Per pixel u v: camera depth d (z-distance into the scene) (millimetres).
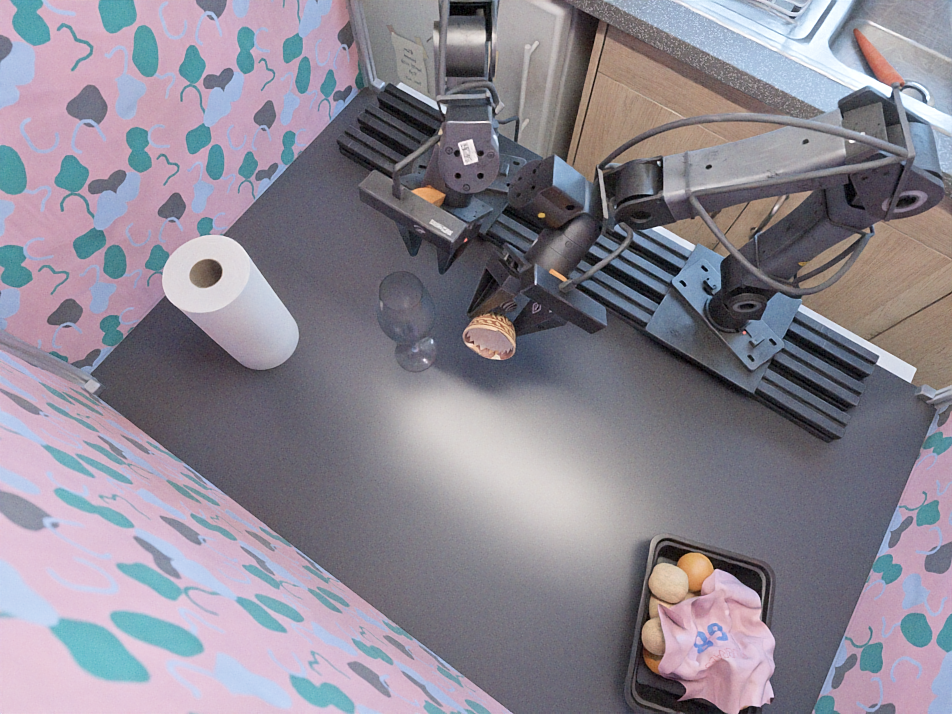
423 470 907
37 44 627
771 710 803
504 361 970
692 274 967
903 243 1100
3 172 669
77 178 750
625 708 801
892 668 716
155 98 783
